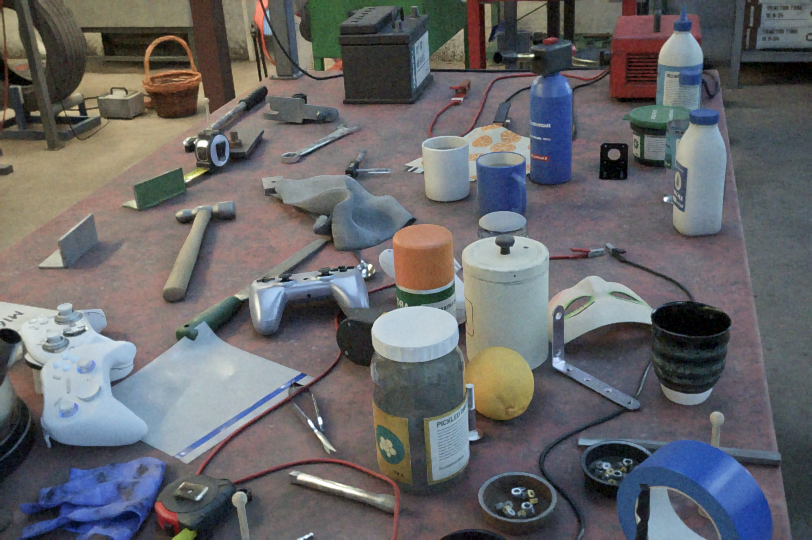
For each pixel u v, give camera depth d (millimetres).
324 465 976
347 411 1065
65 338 1140
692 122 1385
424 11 3737
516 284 1063
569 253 1411
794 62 5809
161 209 1692
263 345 1215
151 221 1641
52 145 5138
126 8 6480
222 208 1610
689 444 782
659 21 2066
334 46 3910
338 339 1151
